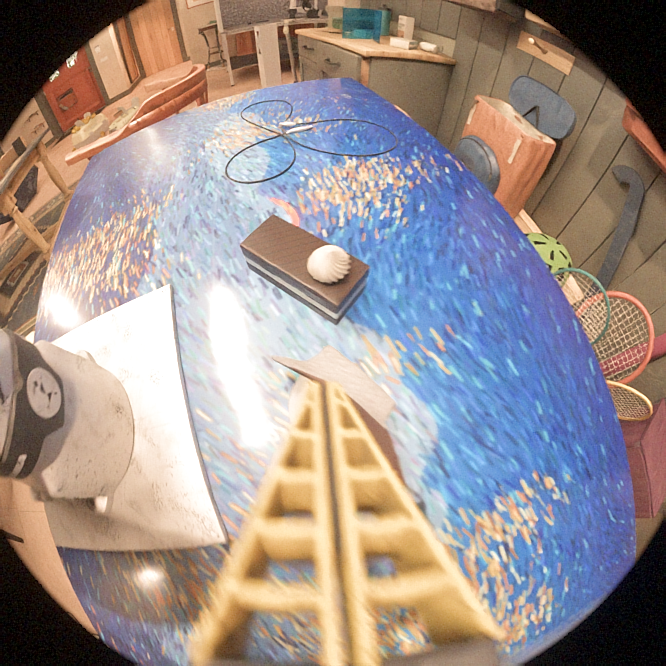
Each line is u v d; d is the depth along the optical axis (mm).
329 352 251
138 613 149
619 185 398
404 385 257
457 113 874
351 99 497
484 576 179
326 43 780
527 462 223
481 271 308
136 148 452
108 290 300
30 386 115
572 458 219
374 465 68
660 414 319
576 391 249
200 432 239
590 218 555
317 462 65
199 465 219
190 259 313
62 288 305
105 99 2686
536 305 292
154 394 242
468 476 223
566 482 210
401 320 282
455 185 371
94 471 174
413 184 366
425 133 436
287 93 518
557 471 216
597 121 351
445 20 551
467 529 202
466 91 753
